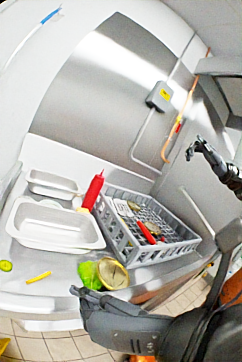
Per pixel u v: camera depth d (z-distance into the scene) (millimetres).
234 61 479
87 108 671
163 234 707
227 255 68
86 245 315
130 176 960
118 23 427
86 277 282
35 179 574
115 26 438
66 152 693
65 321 432
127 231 409
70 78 545
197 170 829
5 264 182
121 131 826
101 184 571
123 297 220
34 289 181
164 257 473
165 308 1001
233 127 1234
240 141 1778
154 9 380
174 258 540
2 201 314
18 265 207
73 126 683
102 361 313
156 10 390
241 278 308
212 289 63
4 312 82
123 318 75
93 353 371
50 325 361
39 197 497
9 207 343
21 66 375
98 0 238
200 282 1591
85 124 709
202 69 743
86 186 838
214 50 713
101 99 679
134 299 231
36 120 571
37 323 329
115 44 522
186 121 975
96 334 66
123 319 74
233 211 578
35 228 339
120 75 648
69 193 565
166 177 1029
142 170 1038
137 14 402
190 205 812
